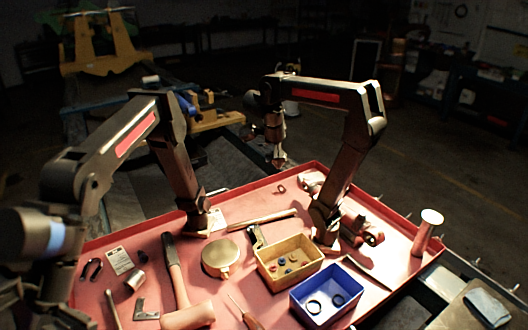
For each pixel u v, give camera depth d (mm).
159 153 624
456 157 3205
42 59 5435
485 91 4106
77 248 358
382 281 706
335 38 10034
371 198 954
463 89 4052
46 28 5541
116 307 656
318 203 733
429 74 4811
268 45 8250
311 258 769
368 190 2684
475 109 3868
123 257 780
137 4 6376
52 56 5523
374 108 602
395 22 8361
